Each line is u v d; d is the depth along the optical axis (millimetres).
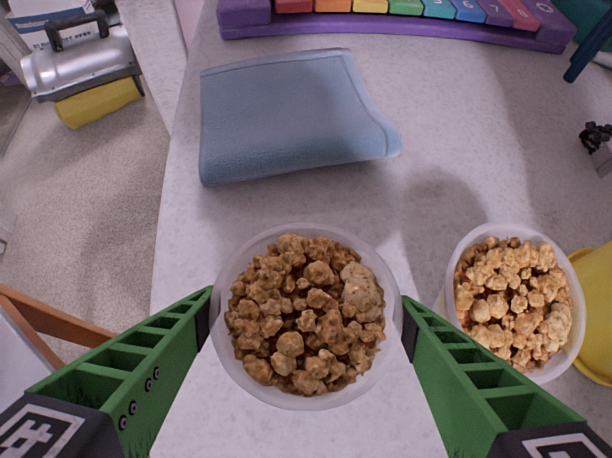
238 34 300
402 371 175
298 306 125
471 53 312
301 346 117
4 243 986
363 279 131
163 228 212
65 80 1014
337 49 280
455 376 78
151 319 101
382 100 268
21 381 217
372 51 302
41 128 1262
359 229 213
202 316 116
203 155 214
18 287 924
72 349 849
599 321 151
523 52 325
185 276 197
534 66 312
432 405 90
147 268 974
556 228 217
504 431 55
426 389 96
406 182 231
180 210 217
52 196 1090
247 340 117
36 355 231
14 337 233
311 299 123
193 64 290
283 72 265
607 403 161
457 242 210
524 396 67
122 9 402
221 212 217
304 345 126
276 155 209
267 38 309
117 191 1099
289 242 132
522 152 249
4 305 270
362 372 121
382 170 235
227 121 240
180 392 167
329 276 128
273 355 117
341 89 258
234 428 160
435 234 213
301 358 125
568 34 300
